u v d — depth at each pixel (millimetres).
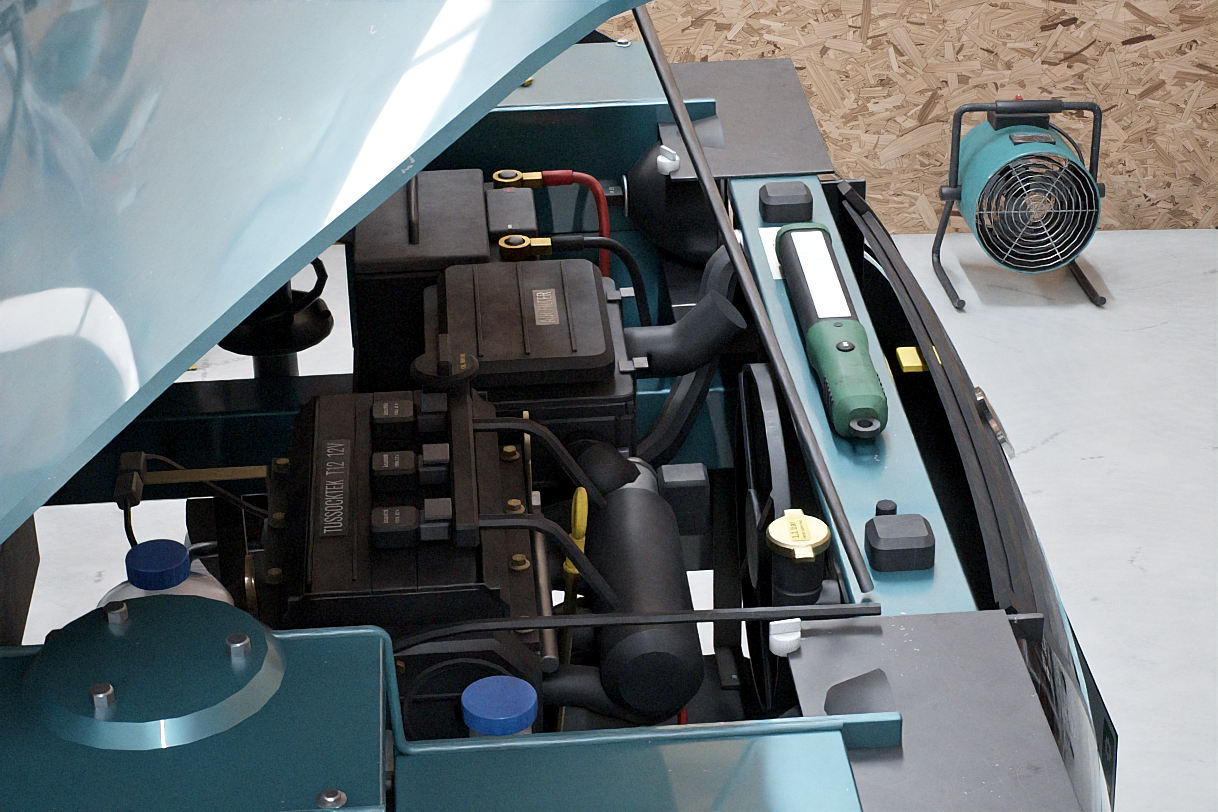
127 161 1465
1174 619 3572
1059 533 3819
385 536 1920
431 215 2486
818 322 2151
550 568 2147
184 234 1331
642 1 1213
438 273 2413
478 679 1878
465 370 2096
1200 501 3924
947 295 4730
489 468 2053
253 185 1308
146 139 1464
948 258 4913
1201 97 4973
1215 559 3744
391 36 1305
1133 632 3536
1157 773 3198
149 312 1308
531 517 1932
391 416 2067
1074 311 4659
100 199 1458
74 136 1589
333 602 1882
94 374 1313
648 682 1983
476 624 1800
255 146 1334
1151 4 4893
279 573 1993
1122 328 4584
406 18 1306
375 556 1920
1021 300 4709
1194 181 5040
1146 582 3675
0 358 1420
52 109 1689
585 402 2206
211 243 1304
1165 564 3728
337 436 2083
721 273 2435
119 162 1475
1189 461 4060
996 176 4737
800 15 4850
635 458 2228
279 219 1269
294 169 1289
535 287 2328
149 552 1794
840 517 1831
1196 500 3928
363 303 2420
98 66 1665
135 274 1345
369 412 2081
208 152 1376
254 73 1398
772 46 4870
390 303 2422
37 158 1628
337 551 1928
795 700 2244
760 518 2246
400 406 2082
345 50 1332
